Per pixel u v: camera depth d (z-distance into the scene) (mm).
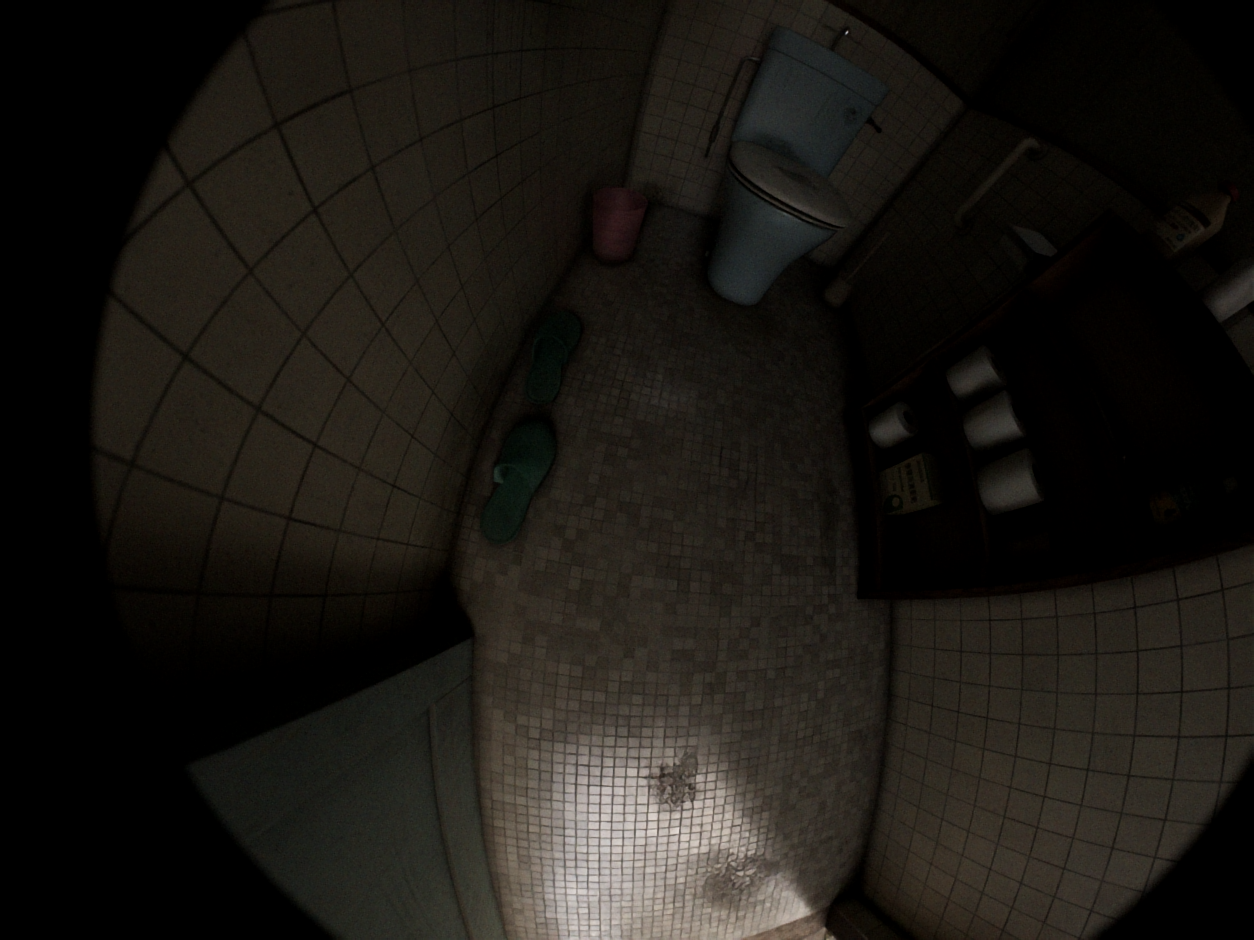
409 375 282
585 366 689
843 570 708
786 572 657
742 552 643
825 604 655
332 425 169
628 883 241
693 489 664
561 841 261
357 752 86
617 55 393
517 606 452
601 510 579
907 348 854
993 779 255
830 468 820
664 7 396
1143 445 221
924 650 563
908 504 649
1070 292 342
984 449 497
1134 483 231
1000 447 477
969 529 553
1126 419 255
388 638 244
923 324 794
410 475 315
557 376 642
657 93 674
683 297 892
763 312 992
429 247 243
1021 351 479
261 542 85
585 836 282
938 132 635
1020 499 390
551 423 610
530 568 488
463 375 420
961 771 323
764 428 794
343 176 93
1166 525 145
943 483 619
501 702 365
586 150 549
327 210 95
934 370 607
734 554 635
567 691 419
